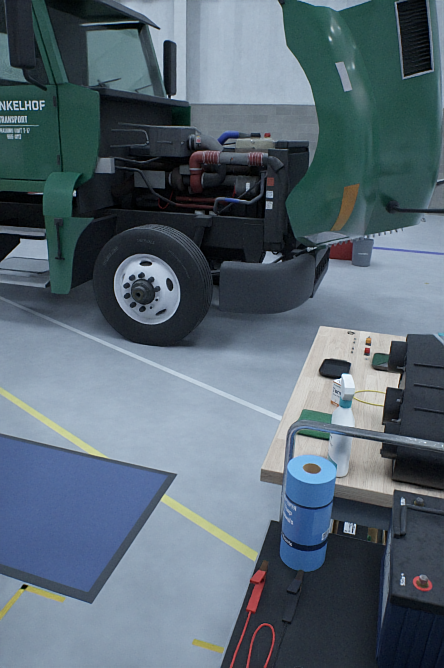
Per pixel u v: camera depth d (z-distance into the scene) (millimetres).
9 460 2858
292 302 4117
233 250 4961
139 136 5240
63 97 4087
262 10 12540
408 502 1186
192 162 4453
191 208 4908
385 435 1243
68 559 2202
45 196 4232
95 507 2522
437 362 1431
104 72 14269
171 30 13376
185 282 4161
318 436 1571
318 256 4508
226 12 12804
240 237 4657
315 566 1264
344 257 7765
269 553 1320
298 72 12772
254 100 13328
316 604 1173
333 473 1206
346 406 1354
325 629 1110
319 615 1145
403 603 940
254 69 13081
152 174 4642
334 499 1454
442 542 1066
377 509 1423
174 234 4188
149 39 5670
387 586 1061
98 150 4168
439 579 973
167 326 4353
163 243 4111
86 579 2104
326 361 2091
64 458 2895
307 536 1223
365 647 1069
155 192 4965
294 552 1252
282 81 12998
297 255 4390
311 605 1170
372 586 1223
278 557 1307
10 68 11546
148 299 4227
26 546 2263
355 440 1570
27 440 3058
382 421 1538
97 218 4575
